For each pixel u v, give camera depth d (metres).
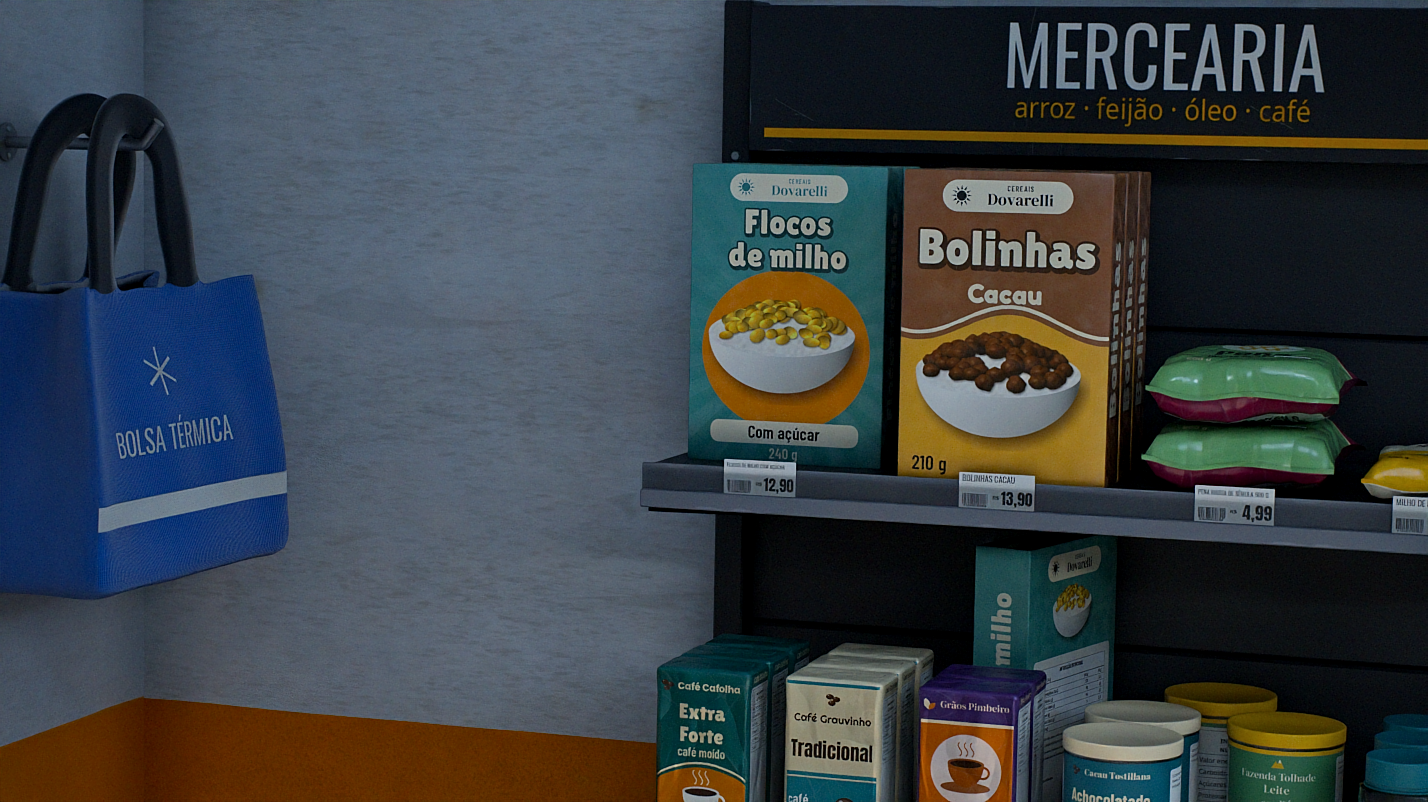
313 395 3.060
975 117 2.734
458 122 2.983
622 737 2.984
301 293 3.054
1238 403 2.401
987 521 2.461
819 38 2.775
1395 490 2.366
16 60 2.853
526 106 2.958
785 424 2.588
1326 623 2.712
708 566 2.939
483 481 3.008
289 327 3.062
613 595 2.974
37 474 2.688
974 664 2.639
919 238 2.472
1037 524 2.448
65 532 2.660
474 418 3.005
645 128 2.920
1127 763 2.436
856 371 2.563
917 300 2.477
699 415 2.612
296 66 3.034
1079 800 2.458
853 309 2.560
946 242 2.465
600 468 2.966
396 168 3.008
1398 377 2.673
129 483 2.736
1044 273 2.441
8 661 2.891
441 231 2.999
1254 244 2.703
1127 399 2.527
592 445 2.967
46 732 2.966
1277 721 2.555
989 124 2.731
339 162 3.028
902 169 2.588
